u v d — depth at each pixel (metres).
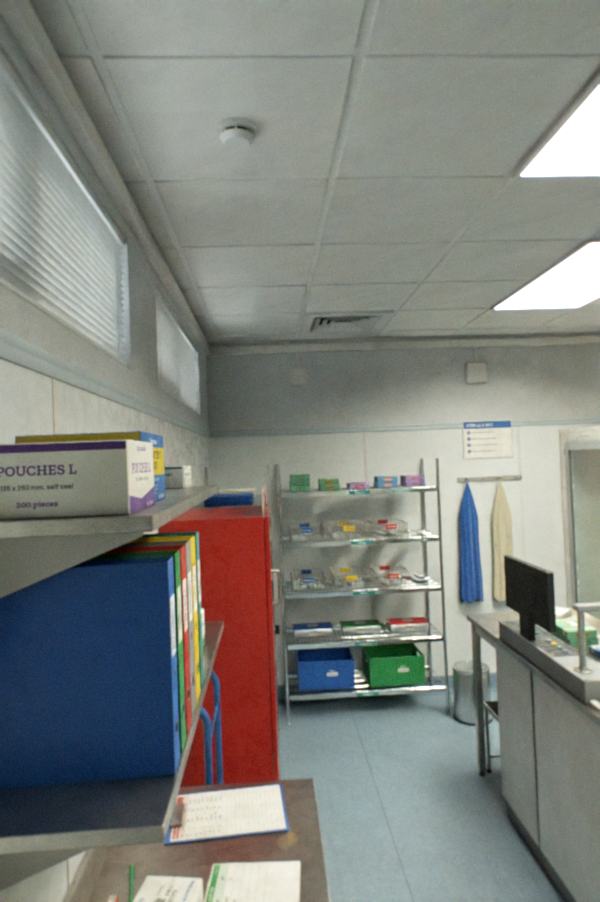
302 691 4.560
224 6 1.212
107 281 1.811
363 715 4.219
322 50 1.364
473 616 3.377
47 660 0.881
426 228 2.442
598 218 2.407
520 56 1.407
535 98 1.570
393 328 4.329
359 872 2.624
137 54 1.353
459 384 4.679
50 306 1.340
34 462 0.785
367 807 3.108
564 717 2.314
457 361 4.682
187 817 1.623
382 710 4.290
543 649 2.514
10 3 1.060
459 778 3.351
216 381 4.578
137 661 0.890
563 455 4.633
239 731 2.381
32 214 1.256
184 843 1.518
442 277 3.127
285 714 4.287
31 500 0.783
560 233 2.557
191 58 1.366
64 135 1.415
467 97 1.554
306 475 4.249
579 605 2.246
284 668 4.117
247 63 1.389
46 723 0.879
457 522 4.655
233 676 2.384
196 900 1.202
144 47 1.322
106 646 0.887
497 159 1.890
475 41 1.345
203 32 1.283
